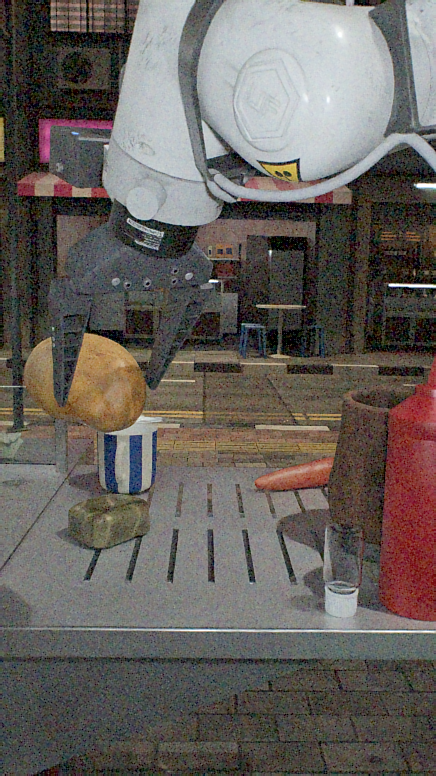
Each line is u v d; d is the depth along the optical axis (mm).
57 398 493
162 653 575
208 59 302
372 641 578
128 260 410
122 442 901
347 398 735
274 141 287
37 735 696
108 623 579
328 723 1747
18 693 688
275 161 296
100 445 920
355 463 714
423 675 1976
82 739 698
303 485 967
